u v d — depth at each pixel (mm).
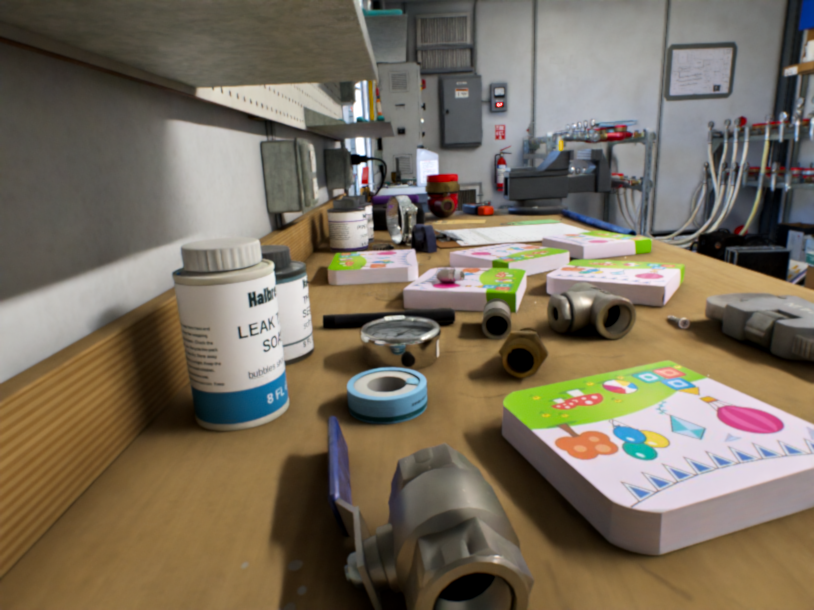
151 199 413
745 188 5376
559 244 873
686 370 344
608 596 201
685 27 4979
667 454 253
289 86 828
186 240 475
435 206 1450
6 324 258
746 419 280
